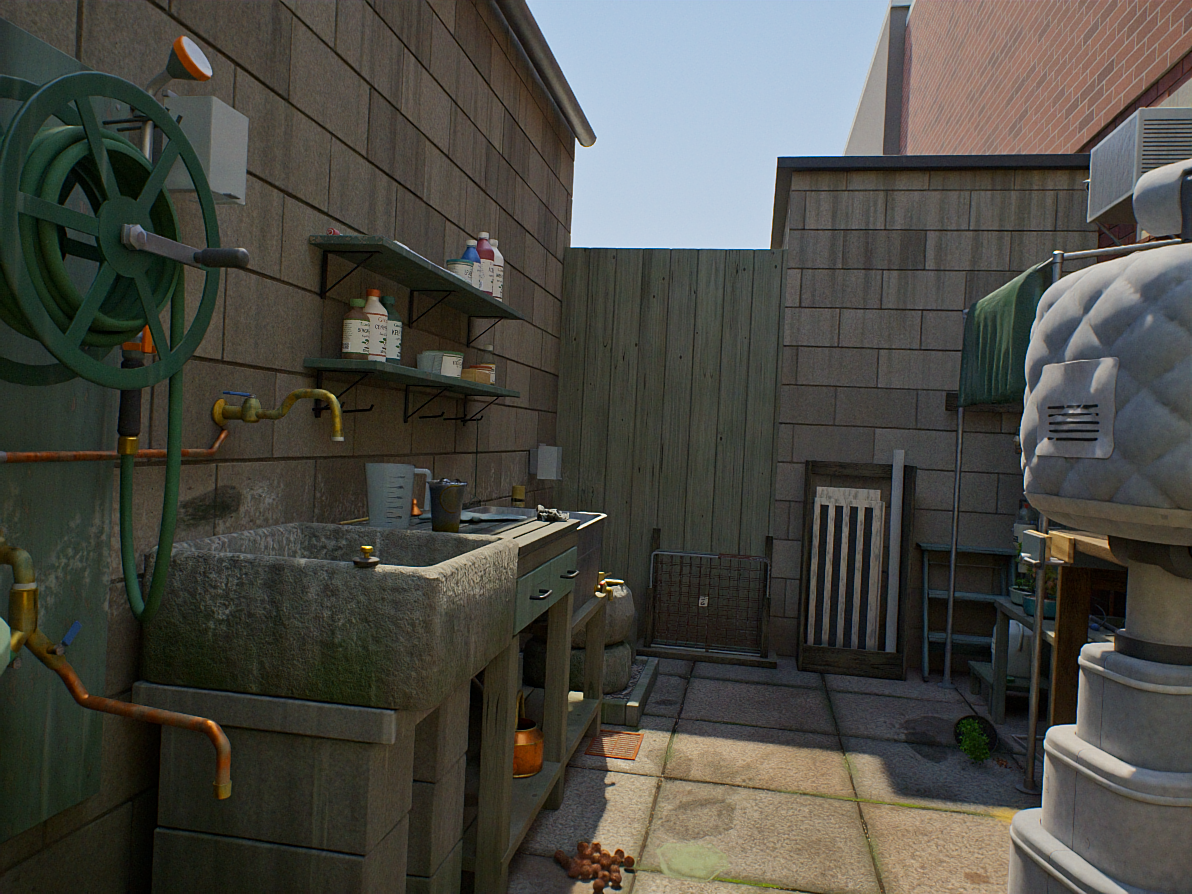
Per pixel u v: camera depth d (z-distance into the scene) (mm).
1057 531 2728
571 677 3393
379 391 2474
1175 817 1277
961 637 4111
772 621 4479
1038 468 1471
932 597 4279
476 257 2872
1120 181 3343
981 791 2804
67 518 1333
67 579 1339
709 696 3701
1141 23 3792
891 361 4371
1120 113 4005
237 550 1704
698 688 3813
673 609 4570
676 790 2693
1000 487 4281
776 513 4474
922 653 4144
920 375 4347
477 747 2590
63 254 1157
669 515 4573
